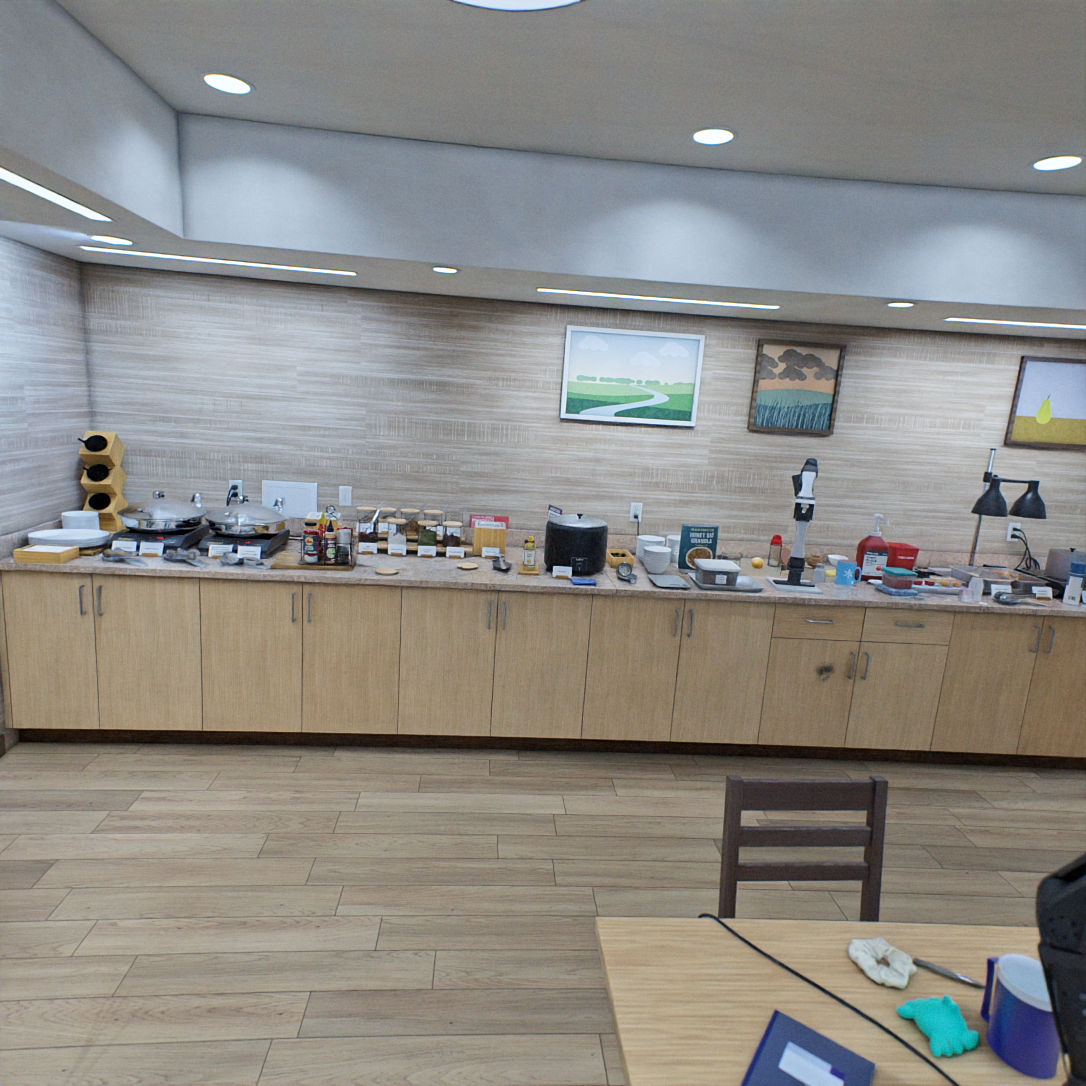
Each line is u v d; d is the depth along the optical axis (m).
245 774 3.325
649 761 3.683
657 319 4.077
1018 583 3.887
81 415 3.871
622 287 3.293
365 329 3.973
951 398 4.295
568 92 2.359
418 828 2.998
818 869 1.902
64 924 2.398
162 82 2.550
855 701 3.694
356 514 4.176
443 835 2.962
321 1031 2.057
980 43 1.938
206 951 2.312
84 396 3.892
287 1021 2.083
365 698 3.498
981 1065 1.227
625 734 3.639
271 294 3.903
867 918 1.923
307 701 3.480
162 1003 2.122
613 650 3.543
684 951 1.412
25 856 2.711
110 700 3.407
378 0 1.898
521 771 3.499
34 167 2.036
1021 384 4.284
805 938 1.473
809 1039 1.233
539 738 3.703
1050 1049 1.203
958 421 4.327
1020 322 3.668
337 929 2.429
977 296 3.186
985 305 3.231
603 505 4.272
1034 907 2.809
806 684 3.656
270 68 2.357
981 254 3.151
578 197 2.982
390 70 2.296
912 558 4.255
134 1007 2.106
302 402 4.027
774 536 4.158
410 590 3.405
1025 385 4.302
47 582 3.276
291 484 4.108
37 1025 2.042
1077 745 3.835
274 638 3.404
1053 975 1.027
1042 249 3.166
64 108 2.102
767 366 4.166
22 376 3.385
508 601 3.452
